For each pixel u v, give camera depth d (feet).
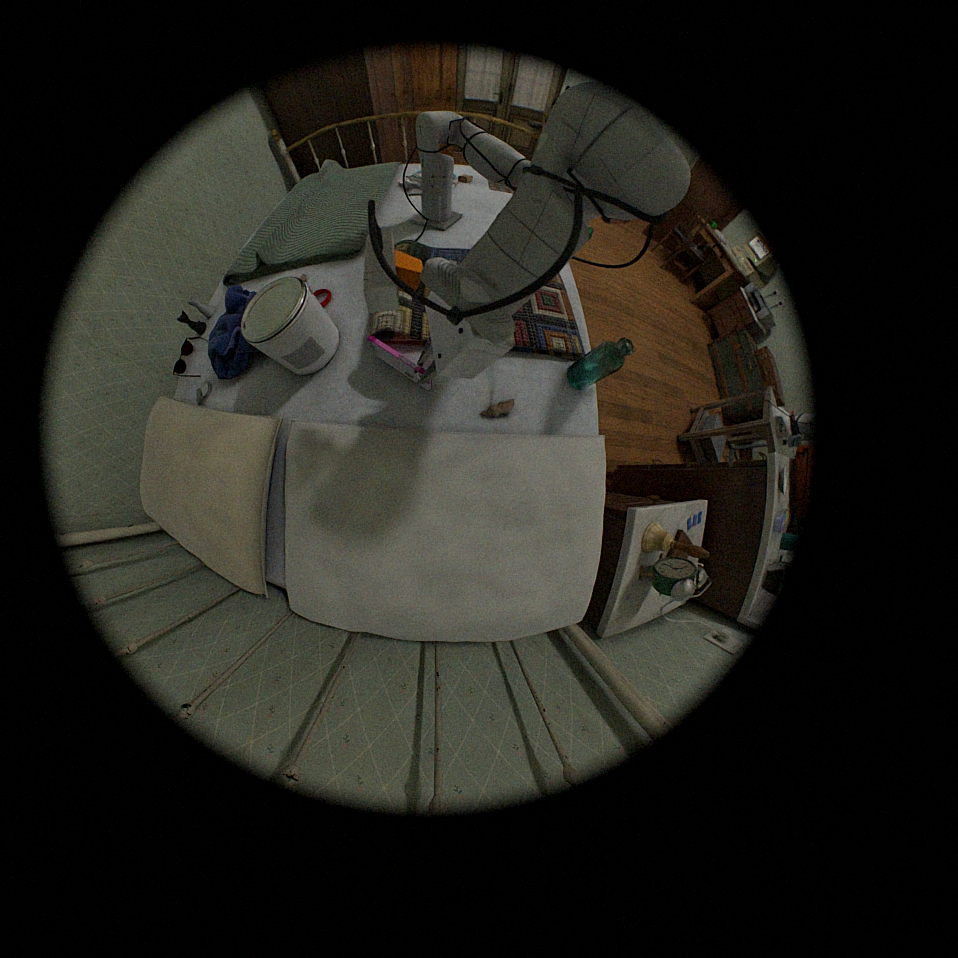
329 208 1.729
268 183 1.763
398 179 1.914
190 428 0.998
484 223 1.661
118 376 0.854
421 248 1.460
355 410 1.380
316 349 1.242
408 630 0.791
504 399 1.360
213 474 0.927
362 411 1.377
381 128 1.623
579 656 0.881
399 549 0.838
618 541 1.232
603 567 1.301
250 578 0.945
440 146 3.708
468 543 0.847
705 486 1.171
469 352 0.659
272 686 0.528
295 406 1.410
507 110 2.846
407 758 0.296
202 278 1.599
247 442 1.046
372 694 0.684
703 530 0.996
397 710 0.593
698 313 3.787
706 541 0.986
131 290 0.728
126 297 0.701
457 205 1.732
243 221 1.782
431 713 0.588
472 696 0.708
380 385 1.400
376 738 0.394
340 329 1.482
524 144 4.358
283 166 1.784
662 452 3.186
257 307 0.968
